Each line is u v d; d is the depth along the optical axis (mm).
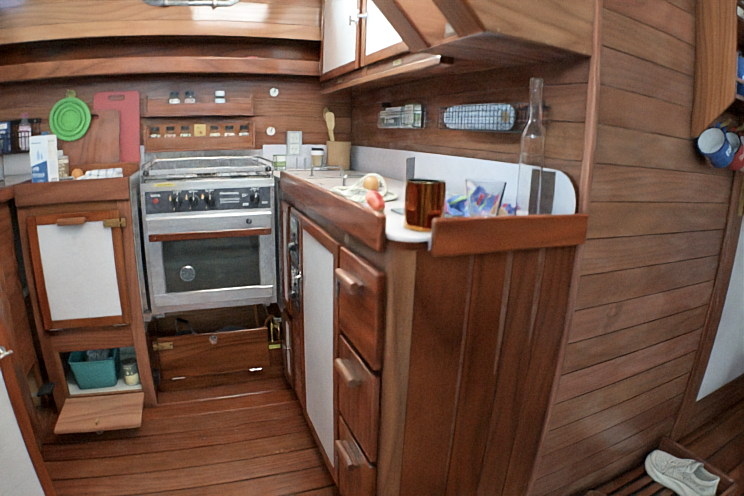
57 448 1372
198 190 1619
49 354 1500
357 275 939
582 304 1031
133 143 1914
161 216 1589
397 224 909
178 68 1787
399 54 1256
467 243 824
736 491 1206
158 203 1572
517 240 869
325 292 1202
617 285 1070
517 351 984
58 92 1732
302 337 1500
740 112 1149
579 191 954
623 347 1155
